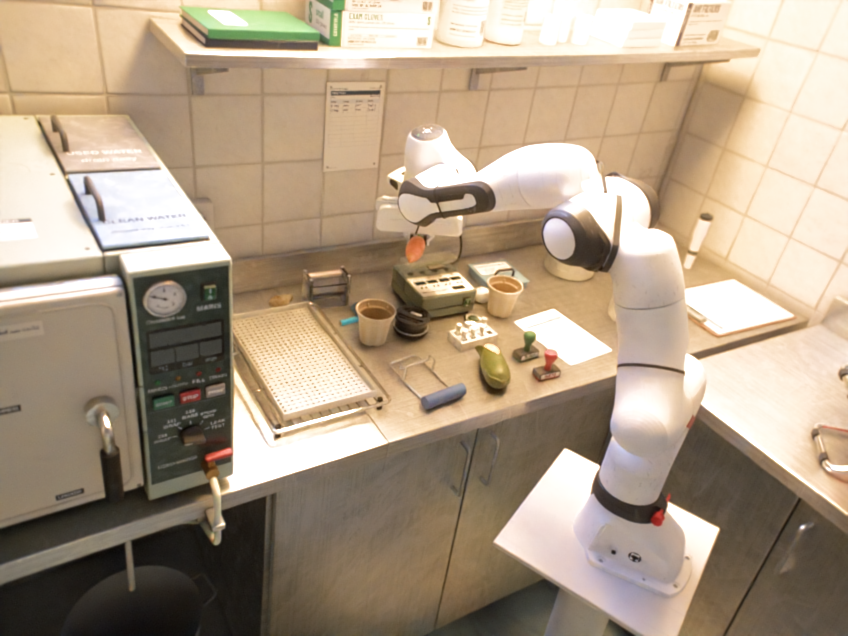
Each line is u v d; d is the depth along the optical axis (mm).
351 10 1424
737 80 2174
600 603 1296
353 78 1679
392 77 1729
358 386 1494
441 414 1513
